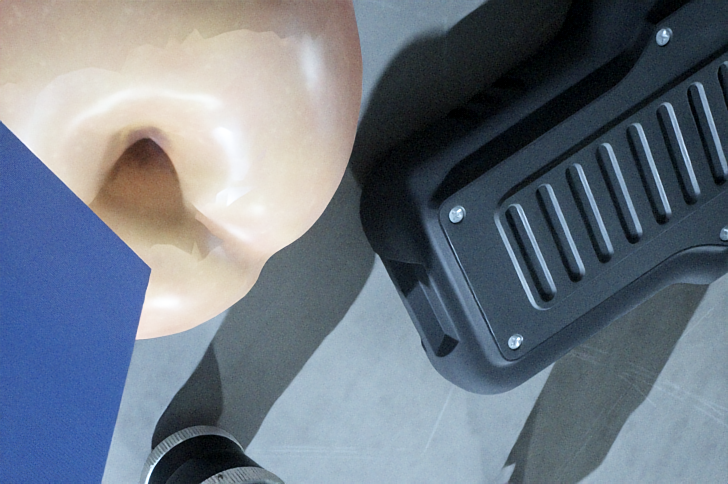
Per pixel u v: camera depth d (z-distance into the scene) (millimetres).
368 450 289
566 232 243
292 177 148
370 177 240
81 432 69
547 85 235
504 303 244
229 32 132
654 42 235
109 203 147
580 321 256
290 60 139
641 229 248
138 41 129
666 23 235
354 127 160
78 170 141
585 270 247
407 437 294
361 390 278
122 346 84
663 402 339
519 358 250
